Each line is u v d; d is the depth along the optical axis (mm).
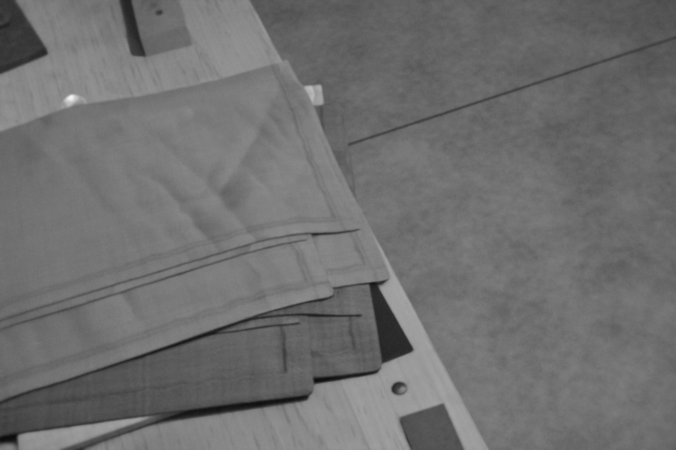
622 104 1935
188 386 470
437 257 1737
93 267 513
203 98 593
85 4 706
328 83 2082
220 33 664
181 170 553
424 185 1855
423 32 2157
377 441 448
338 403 464
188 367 475
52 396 474
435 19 2182
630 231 1724
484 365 1580
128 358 479
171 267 507
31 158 575
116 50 665
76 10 702
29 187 558
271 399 464
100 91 638
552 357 1574
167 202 538
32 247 527
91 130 585
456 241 1756
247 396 465
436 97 2013
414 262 1736
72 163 567
